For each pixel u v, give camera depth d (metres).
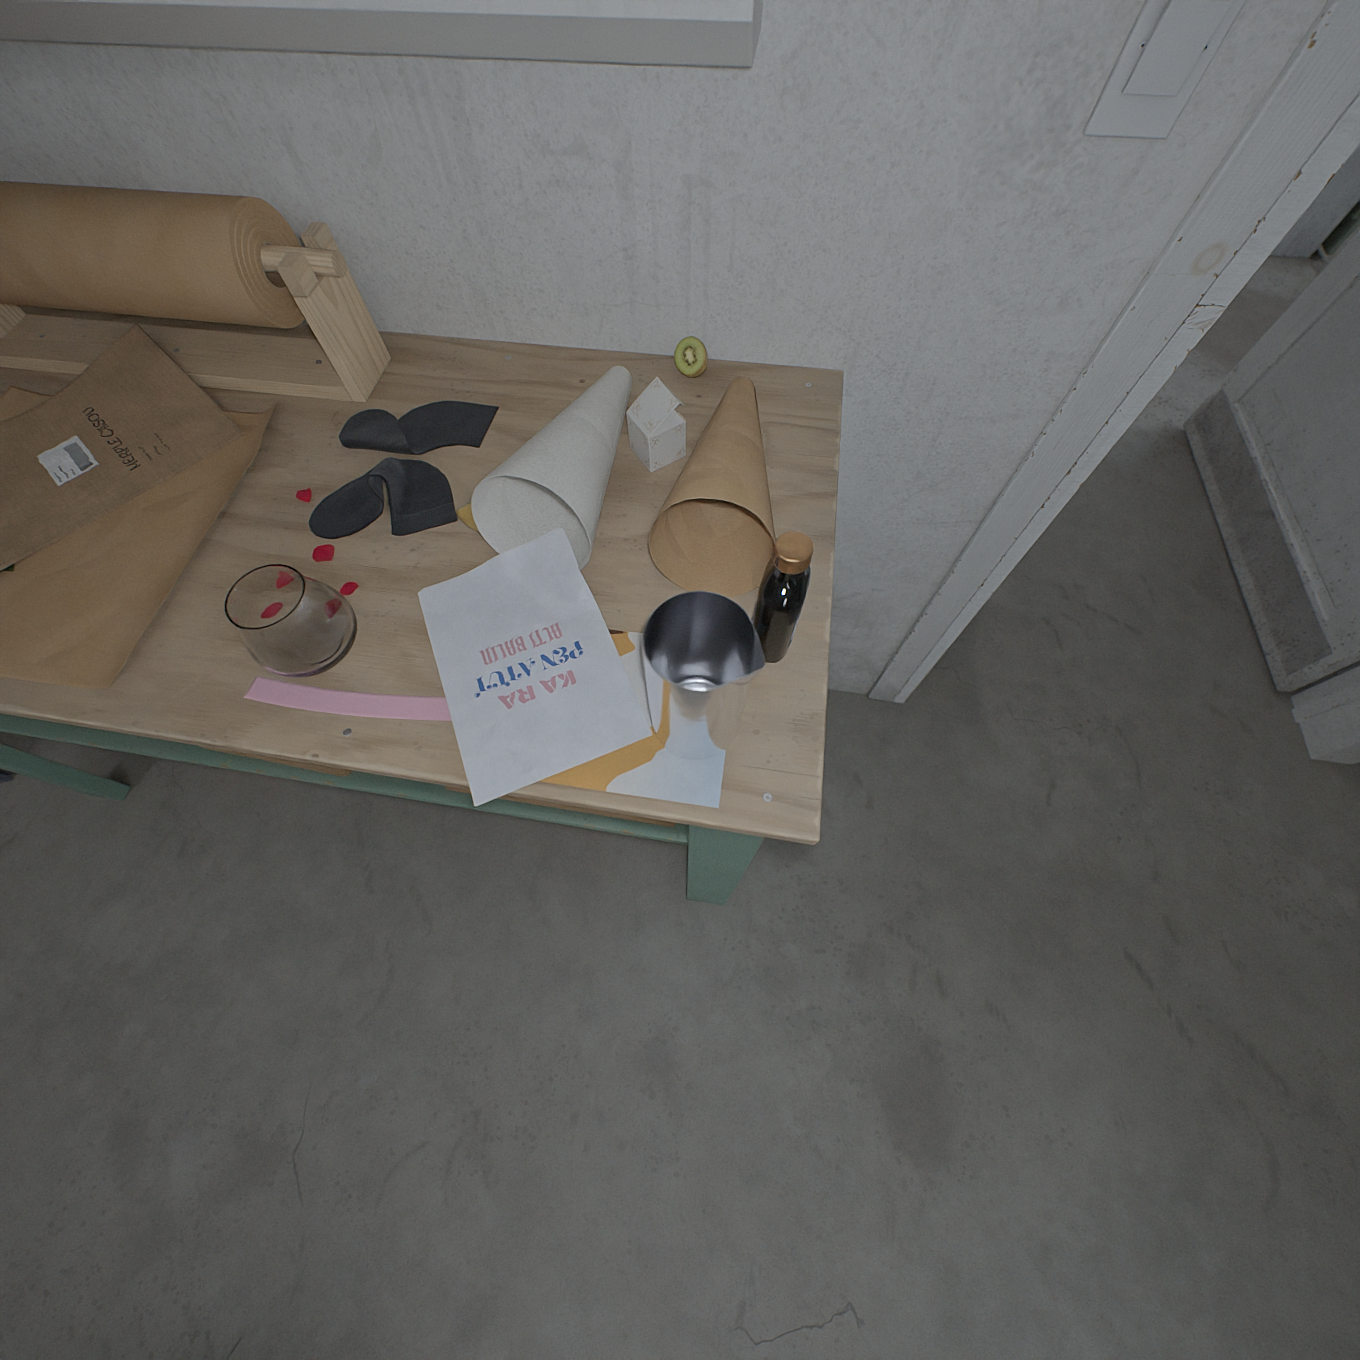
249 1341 1.031
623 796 0.519
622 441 0.711
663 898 1.335
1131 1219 1.072
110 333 0.800
